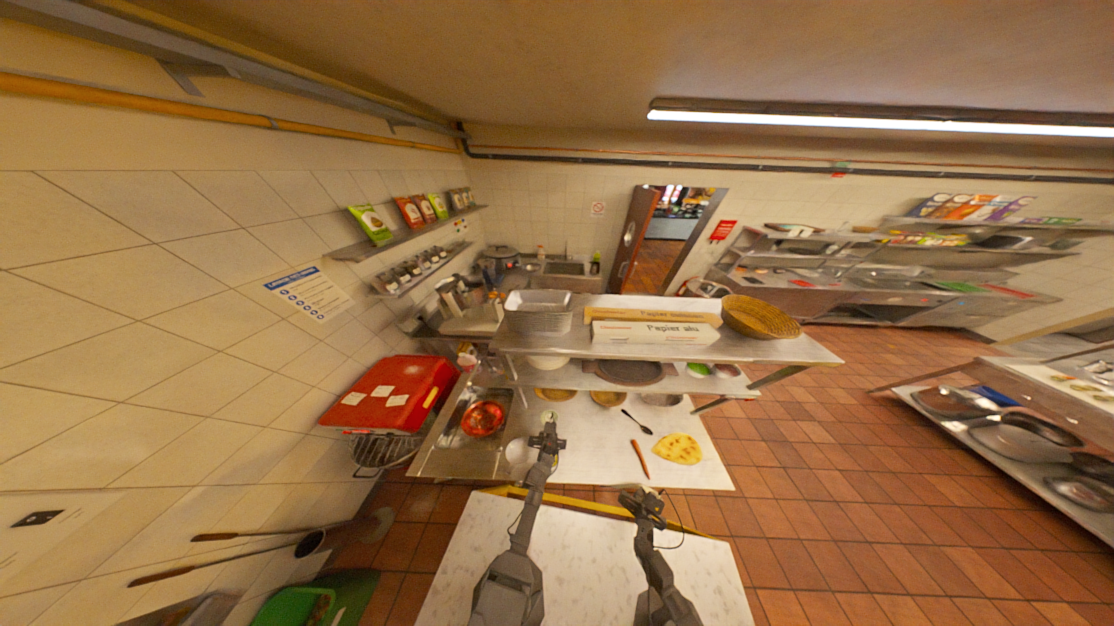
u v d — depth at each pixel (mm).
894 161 1902
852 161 1914
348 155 1033
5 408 425
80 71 468
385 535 1200
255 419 780
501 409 1198
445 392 1277
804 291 2512
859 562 1174
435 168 1685
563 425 1025
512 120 1640
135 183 535
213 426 686
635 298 775
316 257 932
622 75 798
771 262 2865
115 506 540
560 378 783
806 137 1829
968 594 1094
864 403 2014
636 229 1983
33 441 450
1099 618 1046
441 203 1597
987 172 1983
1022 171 1968
